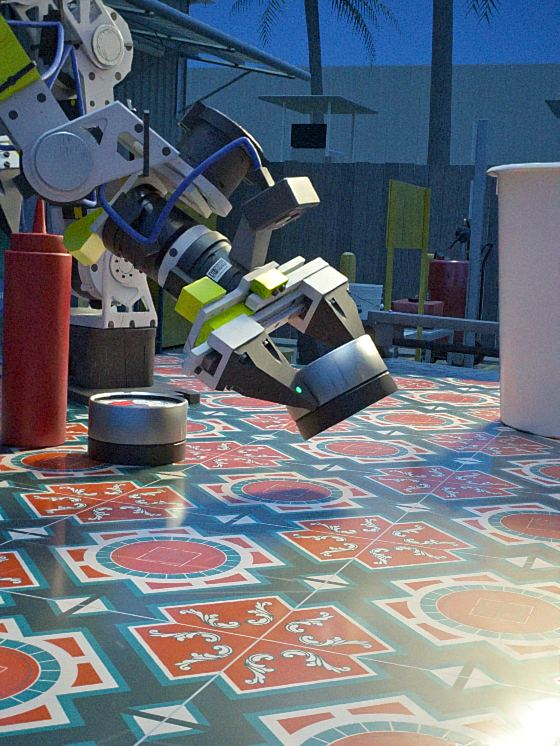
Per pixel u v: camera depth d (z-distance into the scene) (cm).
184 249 81.8
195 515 71.4
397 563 62.8
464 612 54.9
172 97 1060.9
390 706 43.4
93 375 118.4
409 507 76.3
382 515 73.7
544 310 105.7
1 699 42.3
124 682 44.5
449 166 1016.5
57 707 41.9
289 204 78.1
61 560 60.4
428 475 87.1
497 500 79.6
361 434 104.2
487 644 50.6
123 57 115.9
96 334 117.7
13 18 113.7
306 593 56.7
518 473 89.6
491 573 61.7
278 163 1075.9
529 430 109.0
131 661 46.7
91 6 112.1
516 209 107.6
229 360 75.1
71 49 110.2
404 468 89.4
